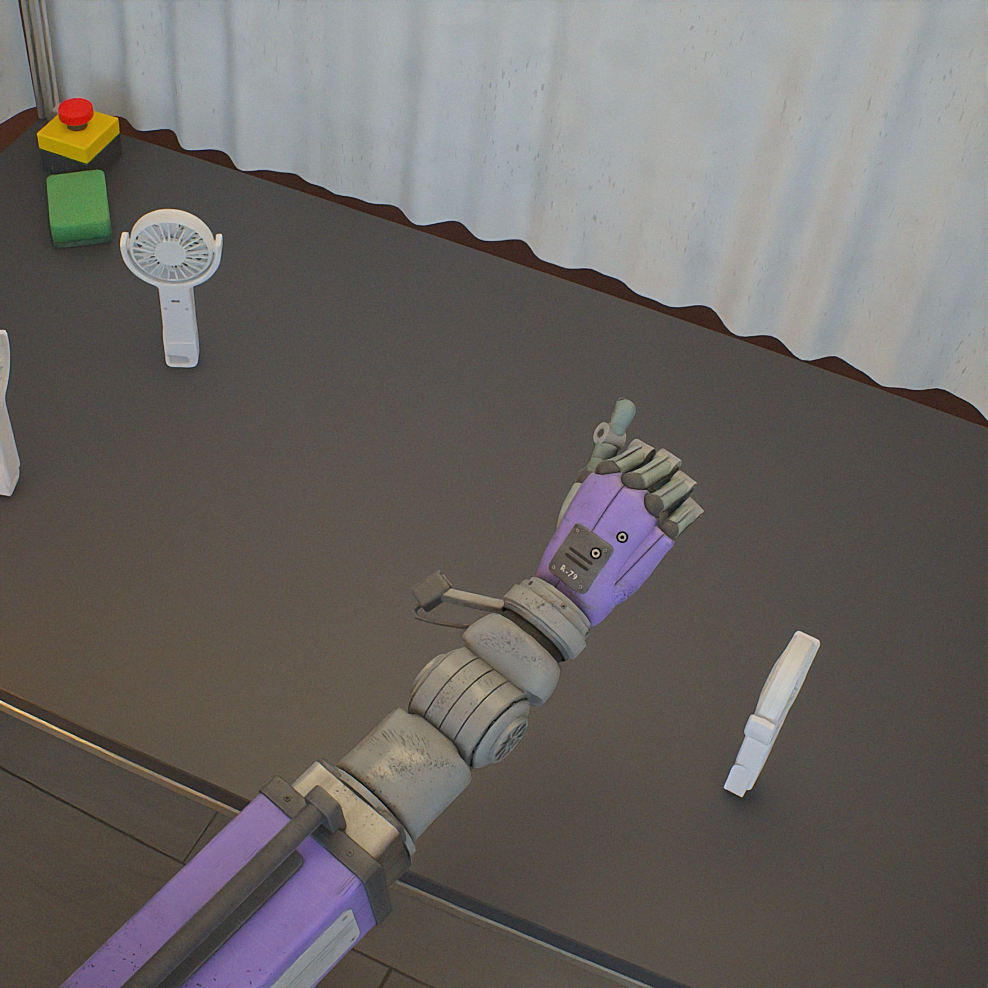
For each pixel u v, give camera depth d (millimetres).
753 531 1396
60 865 1858
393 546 1350
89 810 1914
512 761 1213
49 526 1332
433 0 1433
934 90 1296
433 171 1595
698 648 1302
